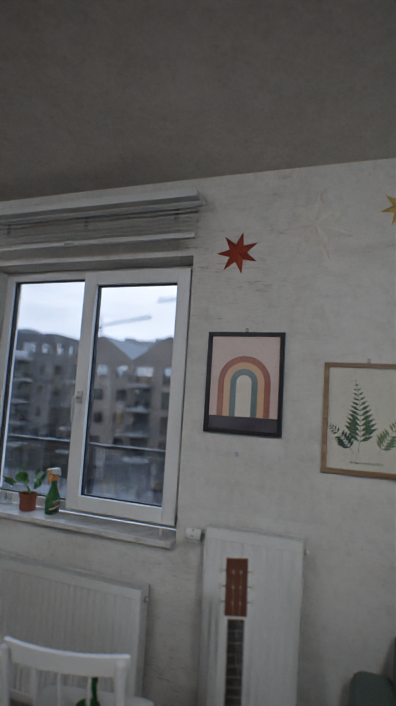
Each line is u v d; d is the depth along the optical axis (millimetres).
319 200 1918
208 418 1965
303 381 1861
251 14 1202
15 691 1998
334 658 1693
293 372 1879
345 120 1629
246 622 1715
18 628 2034
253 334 1934
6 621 2060
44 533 2173
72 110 1669
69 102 1623
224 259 2042
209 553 1792
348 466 1754
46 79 1507
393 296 1786
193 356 2034
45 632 1991
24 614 2033
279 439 1864
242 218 2038
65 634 1954
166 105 1610
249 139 1790
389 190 1841
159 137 1814
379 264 1819
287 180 1991
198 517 1935
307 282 1906
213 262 2058
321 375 1840
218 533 1788
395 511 1689
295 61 1361
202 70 1425
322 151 1840
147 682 1917
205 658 1745
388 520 1693
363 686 1500
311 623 1735
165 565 1956
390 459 1708
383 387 1748
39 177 2216
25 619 2028
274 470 1855
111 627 1892
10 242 2469
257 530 1798
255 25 1238
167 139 1825
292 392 1870
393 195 1834
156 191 2032
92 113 1681
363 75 1399
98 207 2155
